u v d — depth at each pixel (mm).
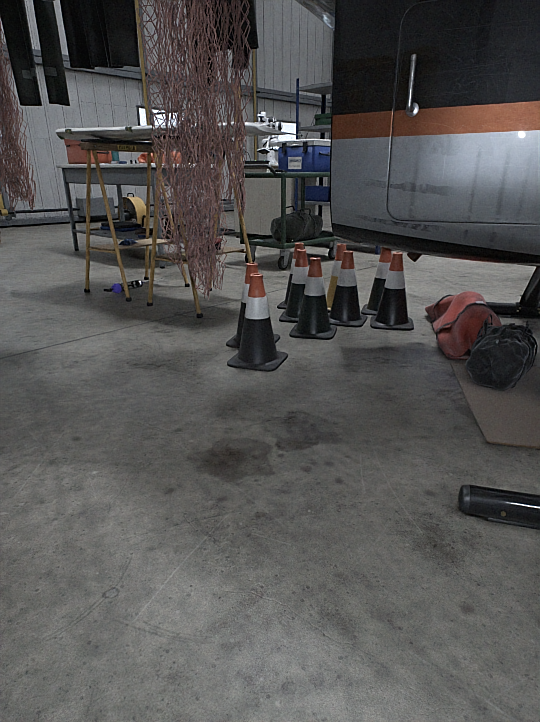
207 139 1986
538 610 1039
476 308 2486
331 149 1654
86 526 1285
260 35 10982
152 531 1265
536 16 1290
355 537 1240
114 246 3438
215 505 1360
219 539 1235
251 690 881
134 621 1015
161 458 1585
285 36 11508
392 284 2836
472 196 1499
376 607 1044
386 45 1460
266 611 1035
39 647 964
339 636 980
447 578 1117
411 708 852
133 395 2033
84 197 8973
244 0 2144
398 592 1080
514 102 1366
